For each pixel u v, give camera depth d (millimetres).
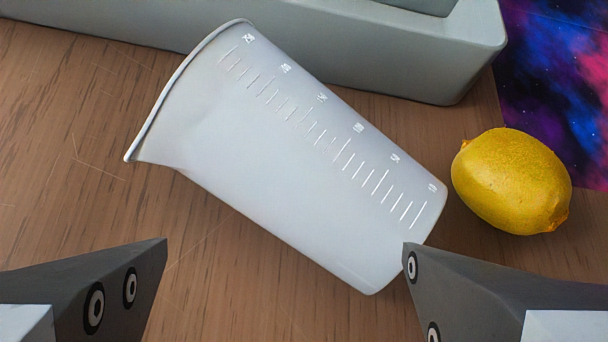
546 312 64
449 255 107
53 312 63
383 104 262
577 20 354
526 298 72
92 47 234
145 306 103
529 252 234
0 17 230
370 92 264
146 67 236
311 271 202
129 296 90
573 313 64
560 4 360
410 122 260
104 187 199
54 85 218
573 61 326
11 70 217
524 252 233
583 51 335
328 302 196
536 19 341
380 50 234
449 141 260
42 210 188
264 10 216
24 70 218
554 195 203
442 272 96
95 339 75
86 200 194
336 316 194
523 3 348
